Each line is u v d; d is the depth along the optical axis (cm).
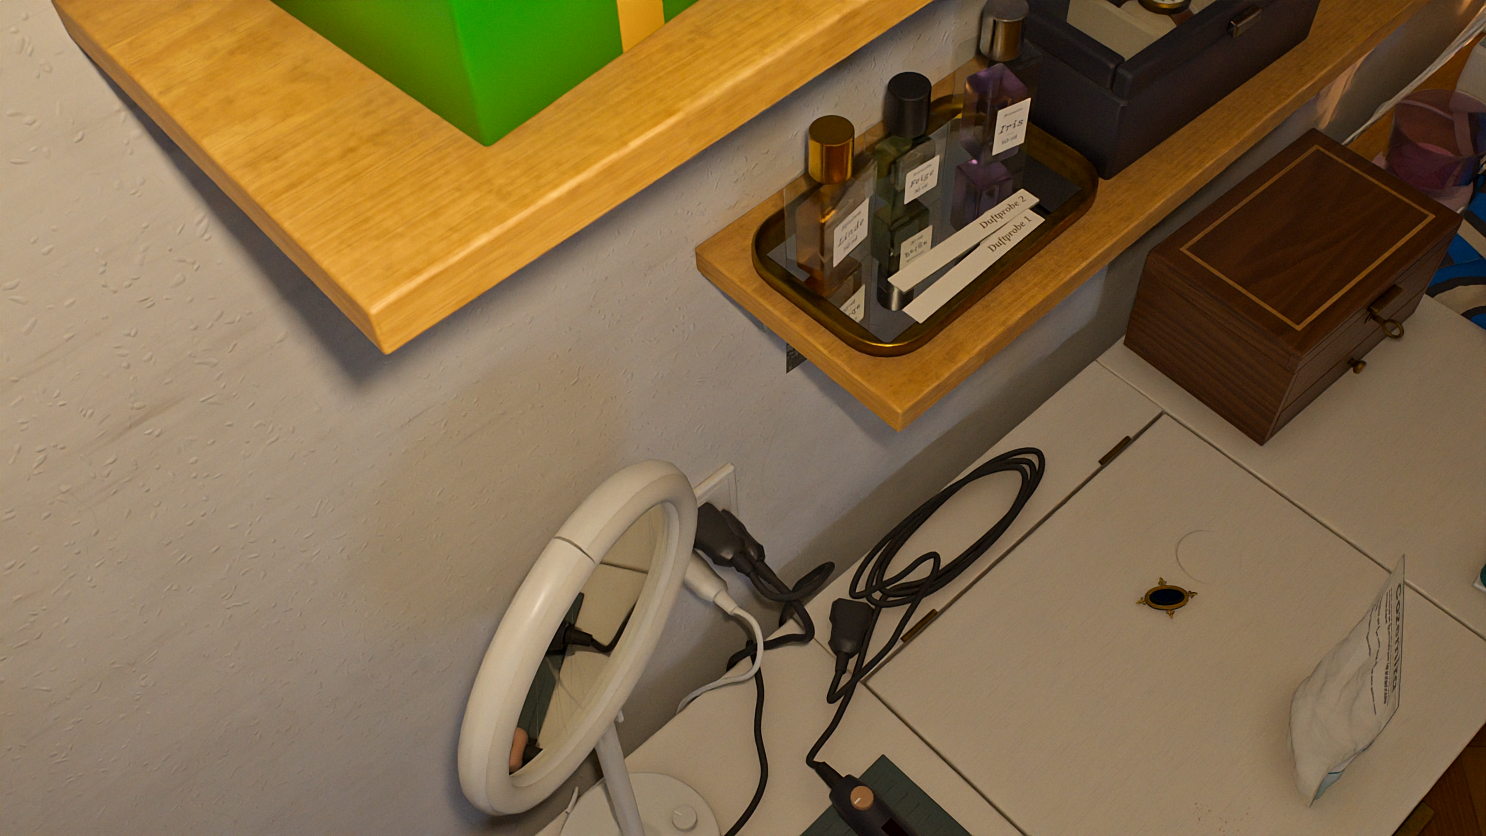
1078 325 136.2
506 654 66.6
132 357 58.5
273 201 40.1
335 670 82.6
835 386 106.7
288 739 83.5
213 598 71.1
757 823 108.1
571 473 87.8
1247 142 87.0
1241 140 86.1
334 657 81.7
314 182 40.5
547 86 41.6
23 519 59.5
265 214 40.3
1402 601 95.4
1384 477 124.9
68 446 58.9
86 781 72.7
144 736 73.9
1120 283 137.4
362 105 42.5
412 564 81.6
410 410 73.1
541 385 80.0
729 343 91.8
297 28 44.9
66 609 64.4
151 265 56.4
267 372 64.4
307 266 40.0
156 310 57.9
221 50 44.3
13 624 62.7
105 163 52.2
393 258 38.6
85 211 52.8
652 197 76.7
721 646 121.6
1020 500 122.9
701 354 90.2
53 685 66.8
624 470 72.8
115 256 54.9
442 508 80.4
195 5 45.8
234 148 41.5
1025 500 123.6
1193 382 129.8
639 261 79.4
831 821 107.5
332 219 39.6
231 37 44.7
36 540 60.7
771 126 80.6
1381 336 132.3
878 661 114.0
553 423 83.1
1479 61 145.2
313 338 65.1
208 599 70.9
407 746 93.9
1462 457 125.8
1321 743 102.0
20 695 65.7
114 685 69.8
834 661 116.1
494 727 67.6
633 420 89.2
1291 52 90.5
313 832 92.0
